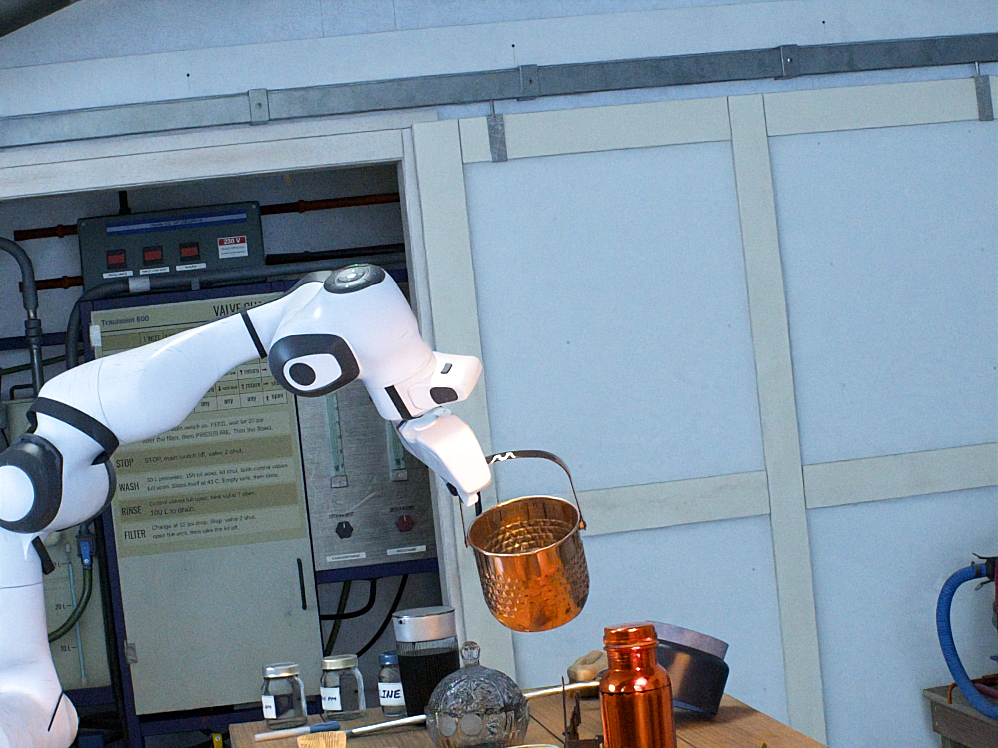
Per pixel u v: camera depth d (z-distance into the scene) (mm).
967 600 6031
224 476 7007
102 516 6976
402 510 7122
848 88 5957
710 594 5927
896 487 5978
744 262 5928
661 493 5885
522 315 5854
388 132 5846
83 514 2928
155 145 5767
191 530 6993
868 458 5967
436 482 5884
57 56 5741
